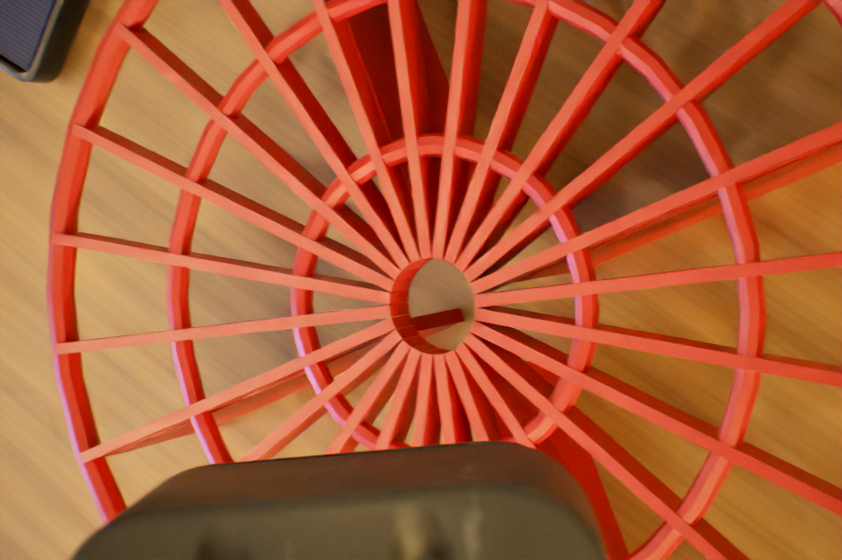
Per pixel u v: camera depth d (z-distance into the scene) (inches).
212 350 18.43
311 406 15.23
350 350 15.25
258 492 4.93
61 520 19.68
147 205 18.75
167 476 18.85
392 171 14.78
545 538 4.71
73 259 16.73
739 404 13.23
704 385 15.64
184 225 15.85
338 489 4.84
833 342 15.02
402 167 14.96
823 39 14.89
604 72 13.71
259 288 18.07
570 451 15.82
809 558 15.25
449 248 14.42
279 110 17.80
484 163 14.21
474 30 14.35
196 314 18.51
